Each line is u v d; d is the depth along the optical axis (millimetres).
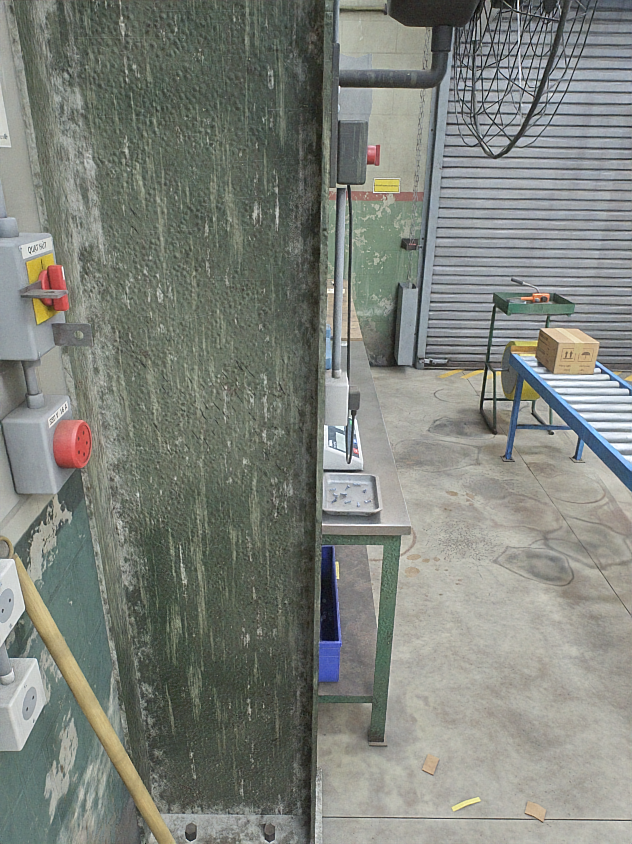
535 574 2643
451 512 3104
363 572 2324
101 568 1193
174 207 1010
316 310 1081
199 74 932
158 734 1518
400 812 1668
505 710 1984
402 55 4366
